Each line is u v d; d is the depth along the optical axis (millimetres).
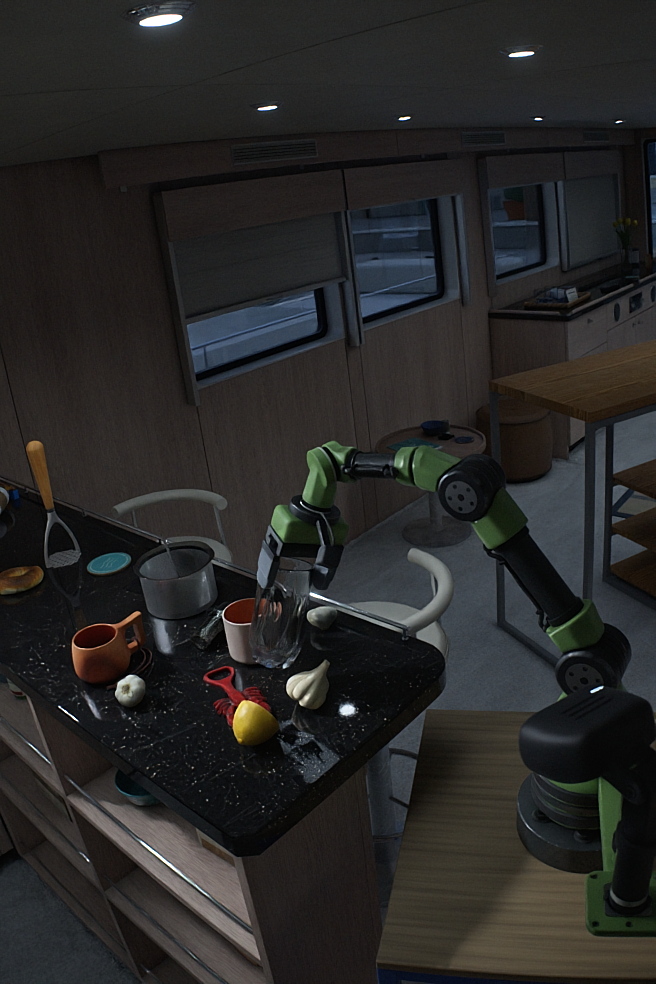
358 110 2280
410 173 3579
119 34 855
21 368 2404
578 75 1803
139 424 2768
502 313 4301
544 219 4918
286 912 965
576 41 1266
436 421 3731
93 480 2662
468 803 1025
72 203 2437
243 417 3127
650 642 2607
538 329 4181
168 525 2930
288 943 981
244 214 2888
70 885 1834
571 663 835
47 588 1519
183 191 2670
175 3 745
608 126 4840
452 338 4138
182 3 750
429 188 3703
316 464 988
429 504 3667
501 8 956
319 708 1055
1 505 1923
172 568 1451
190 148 2606
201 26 886
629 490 3812
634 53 1437
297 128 2687
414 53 1293
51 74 1016
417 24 1031
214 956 1268
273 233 3073
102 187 2506
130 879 1467
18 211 2307
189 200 2695
